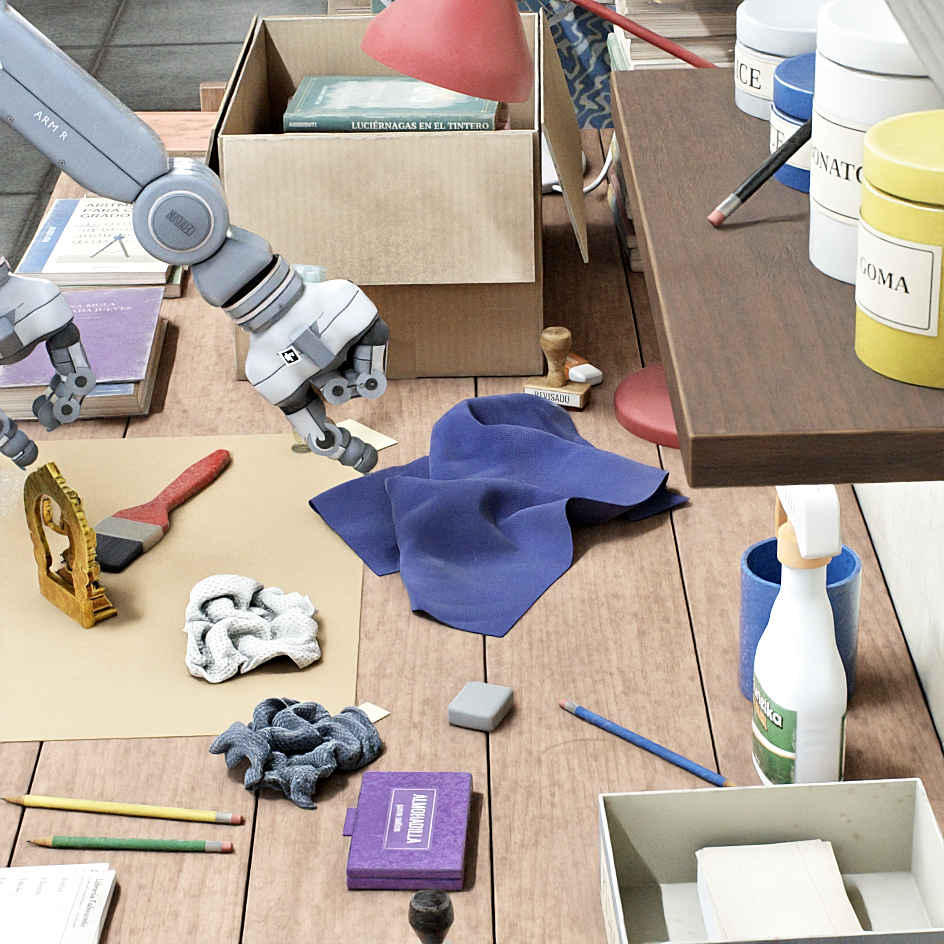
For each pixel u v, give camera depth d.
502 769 1.682
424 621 1.870
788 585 1.594
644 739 1.699
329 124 2.398
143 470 2.114
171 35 6.293
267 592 1.872
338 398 1.845
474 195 2.177
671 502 2.031
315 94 2.458
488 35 1.938
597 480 2.031
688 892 1.546
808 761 1.614
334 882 1.569
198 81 5.928
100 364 2.231
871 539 1.989
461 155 2.170
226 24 6.374
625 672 1.795
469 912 1.537
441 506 1.963
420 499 1.979
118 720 1.749
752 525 1.999
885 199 0.969
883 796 1.534
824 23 1.060
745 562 1.724
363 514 2.021
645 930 1.512
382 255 2.188
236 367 2.276
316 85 2.486
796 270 1.108
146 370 2.217
